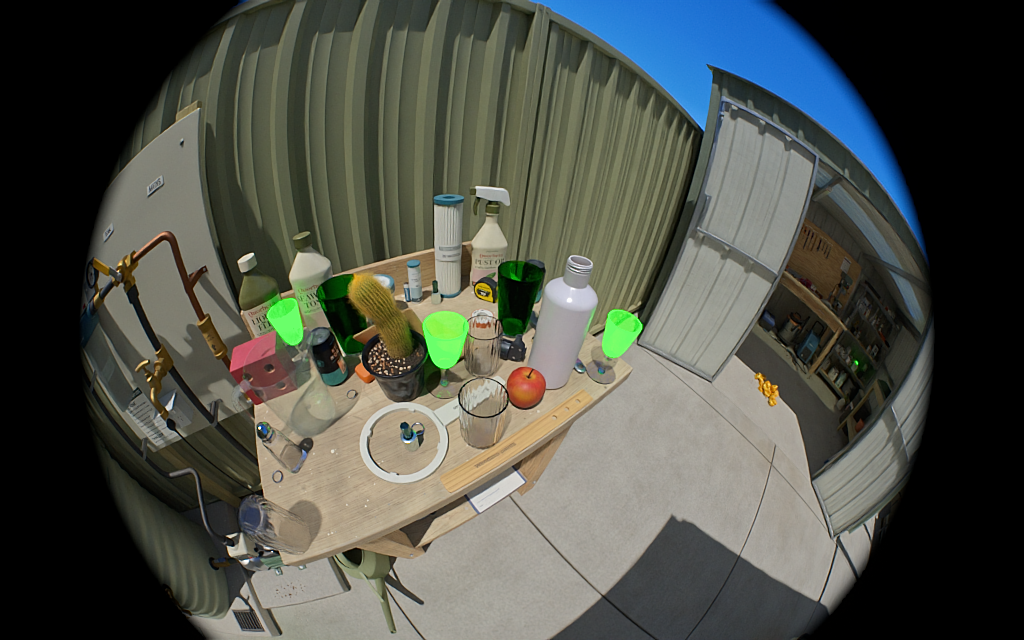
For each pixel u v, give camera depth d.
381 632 0.484
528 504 1.049
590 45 0.537
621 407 1.515
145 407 0.206
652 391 1.630
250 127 0.257
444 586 0.719
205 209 0.251
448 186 0.709
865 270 1.011
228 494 0.600
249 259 0.304
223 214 0.320
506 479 0.929
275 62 0.179
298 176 0.428
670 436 1.361
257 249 0.450
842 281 1.399
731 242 1.229
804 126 0.455
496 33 0.409
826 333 1.858
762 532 0.763
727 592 0.549
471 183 0.746
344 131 0.432
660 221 1.645
